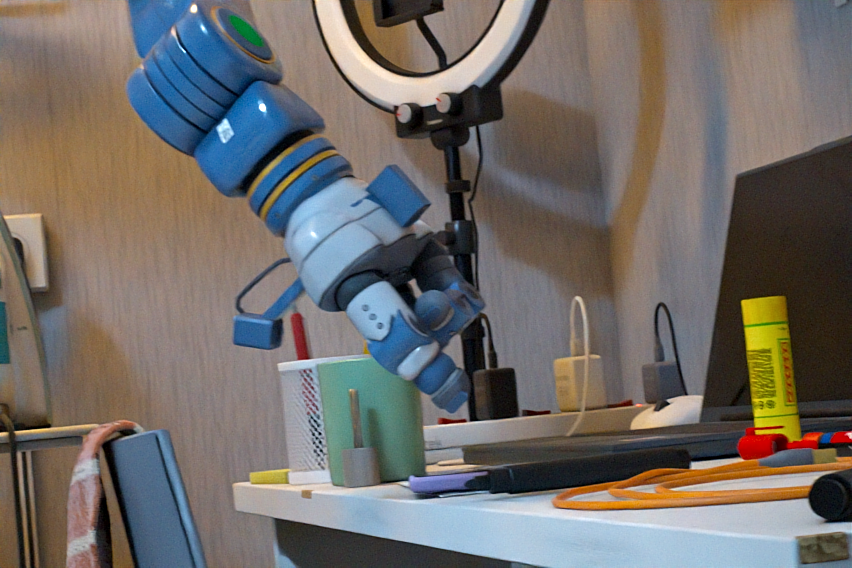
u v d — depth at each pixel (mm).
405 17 1988
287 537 1639
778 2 1812
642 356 2218
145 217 2172
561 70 2306
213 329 2178
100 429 1340
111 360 2148
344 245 982
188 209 2185
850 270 1351
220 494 2161
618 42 2217
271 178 1019
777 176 1500
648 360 2201
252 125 1021
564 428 1667
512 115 2286
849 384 1319
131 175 2173
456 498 1035
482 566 1676
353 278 982
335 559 1646
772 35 1829
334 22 2118
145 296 2164
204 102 1034
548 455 1304
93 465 1273
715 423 1505
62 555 2114
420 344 967
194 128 1043
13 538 2104
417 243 1042
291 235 1016
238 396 2177
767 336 1150
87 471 1287
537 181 2285
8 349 1805
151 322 2162
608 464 997
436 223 2251
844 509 636
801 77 1778
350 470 1311
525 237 2275
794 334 1415
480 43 1959
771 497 770
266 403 2183
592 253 2292
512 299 2263
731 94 1929
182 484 1182
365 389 1342
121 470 1274
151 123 1043
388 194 1016
